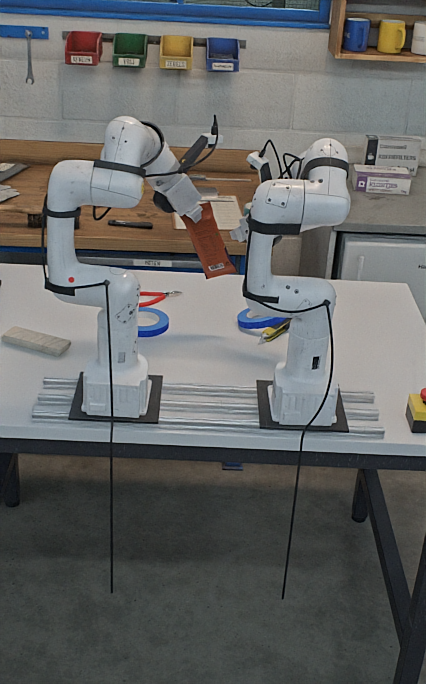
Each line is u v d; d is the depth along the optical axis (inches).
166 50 114.96
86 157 120.90
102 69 116.39
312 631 93.12
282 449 69.14
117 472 115.45
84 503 109.60
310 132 121.05
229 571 100.38
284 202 60.64
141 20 113.51
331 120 120.21
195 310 87.28
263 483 114.98
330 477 116.84
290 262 130.27
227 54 115.35
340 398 72.19
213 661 88.96
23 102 118.26
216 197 112.39
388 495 114.10
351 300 91.14
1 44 114.66
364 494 102.57
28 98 118.02
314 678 87.73
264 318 82.79
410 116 120.13
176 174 72.14
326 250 106.54
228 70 110.37
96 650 89.43
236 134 120.94
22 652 88.73
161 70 116.59
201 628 92.70
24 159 120.87
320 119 120.11
